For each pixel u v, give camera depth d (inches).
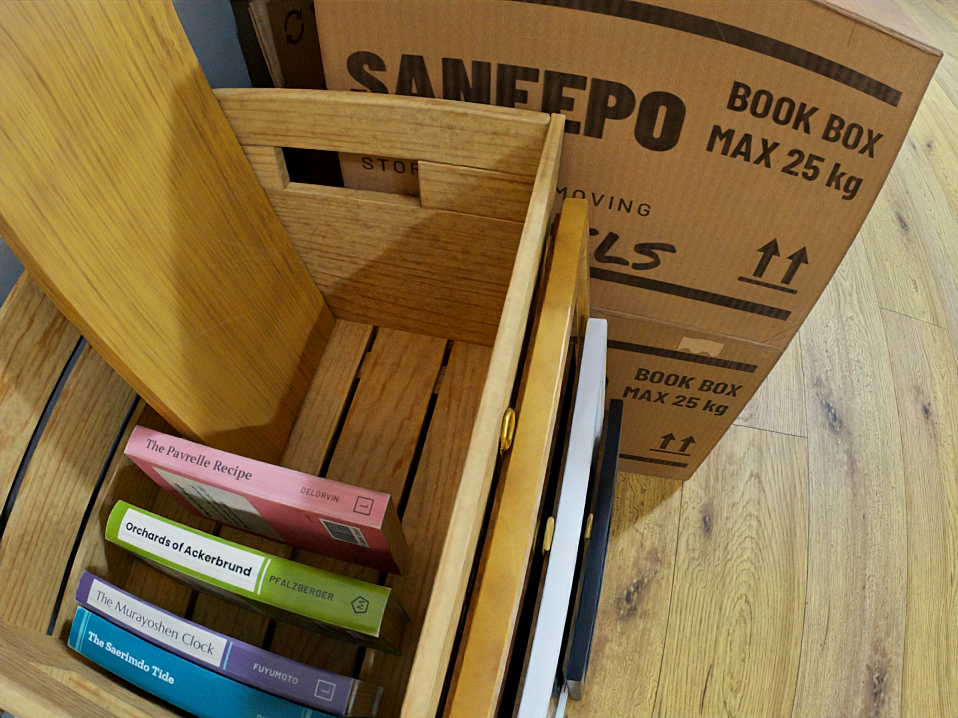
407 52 14.27
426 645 7.68
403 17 13.38
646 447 28.95
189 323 15.07
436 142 15.18
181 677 11.29
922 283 40.23
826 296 38.83
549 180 12.73
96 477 15.32
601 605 27.80
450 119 14.48
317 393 21.35
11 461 11.41
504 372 10.08
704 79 12.96
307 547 17.71
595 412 15.13
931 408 33.77
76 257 11.01
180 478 14.88
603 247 18.58
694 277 18.60
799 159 13.88
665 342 21.93
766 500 30.68
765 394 34.38
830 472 31.49
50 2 8.44
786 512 30.25
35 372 12.17
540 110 15.02
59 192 10.18
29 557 12.07
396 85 15.24
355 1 13.16
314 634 16.76
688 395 24.53
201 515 18.28
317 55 21.17
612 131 15.02
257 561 13.22
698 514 30.34
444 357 23.73
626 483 31.35
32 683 7.04
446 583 8.18
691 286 18.97
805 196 14.78
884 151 12.58
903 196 46.49
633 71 13.36
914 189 47.45
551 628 12.23
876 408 33.82
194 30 16.99
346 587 13.01
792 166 14.14
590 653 26.48
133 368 13.14
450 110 14.27
